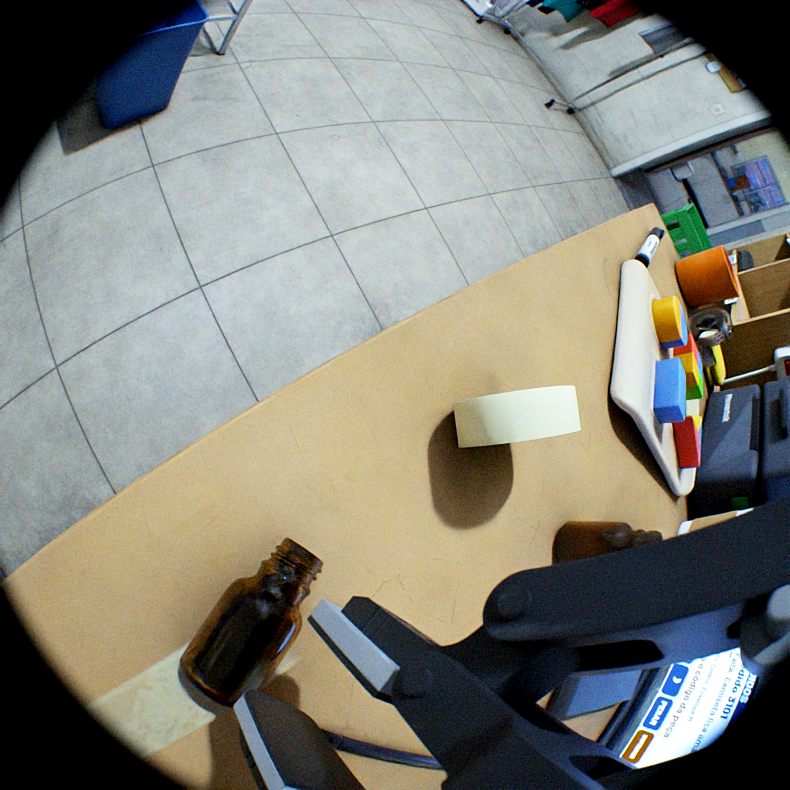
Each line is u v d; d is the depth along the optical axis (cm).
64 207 62.7
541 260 26.8
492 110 174.3
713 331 41.5
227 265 89.8
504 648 5.3
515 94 197.0
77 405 64.7
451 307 20.8
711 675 26.8
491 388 21.6
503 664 5.1
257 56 98.6
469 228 142.7
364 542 16.1
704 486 37.4
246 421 14.1
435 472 18.7
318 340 102.0
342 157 114.3
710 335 41.6
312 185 106.7
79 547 9.5
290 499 14.6
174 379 79.5
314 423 15.7
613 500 28.0
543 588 5.2
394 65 137.9
